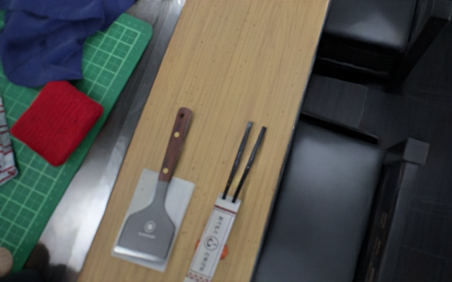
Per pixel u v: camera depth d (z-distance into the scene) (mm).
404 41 1098
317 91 1606
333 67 1631
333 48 1277
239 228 682
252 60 764
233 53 769
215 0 800
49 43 782
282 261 947
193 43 776
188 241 678
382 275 713
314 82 1616
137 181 707
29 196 706
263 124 730
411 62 1150
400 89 1600
